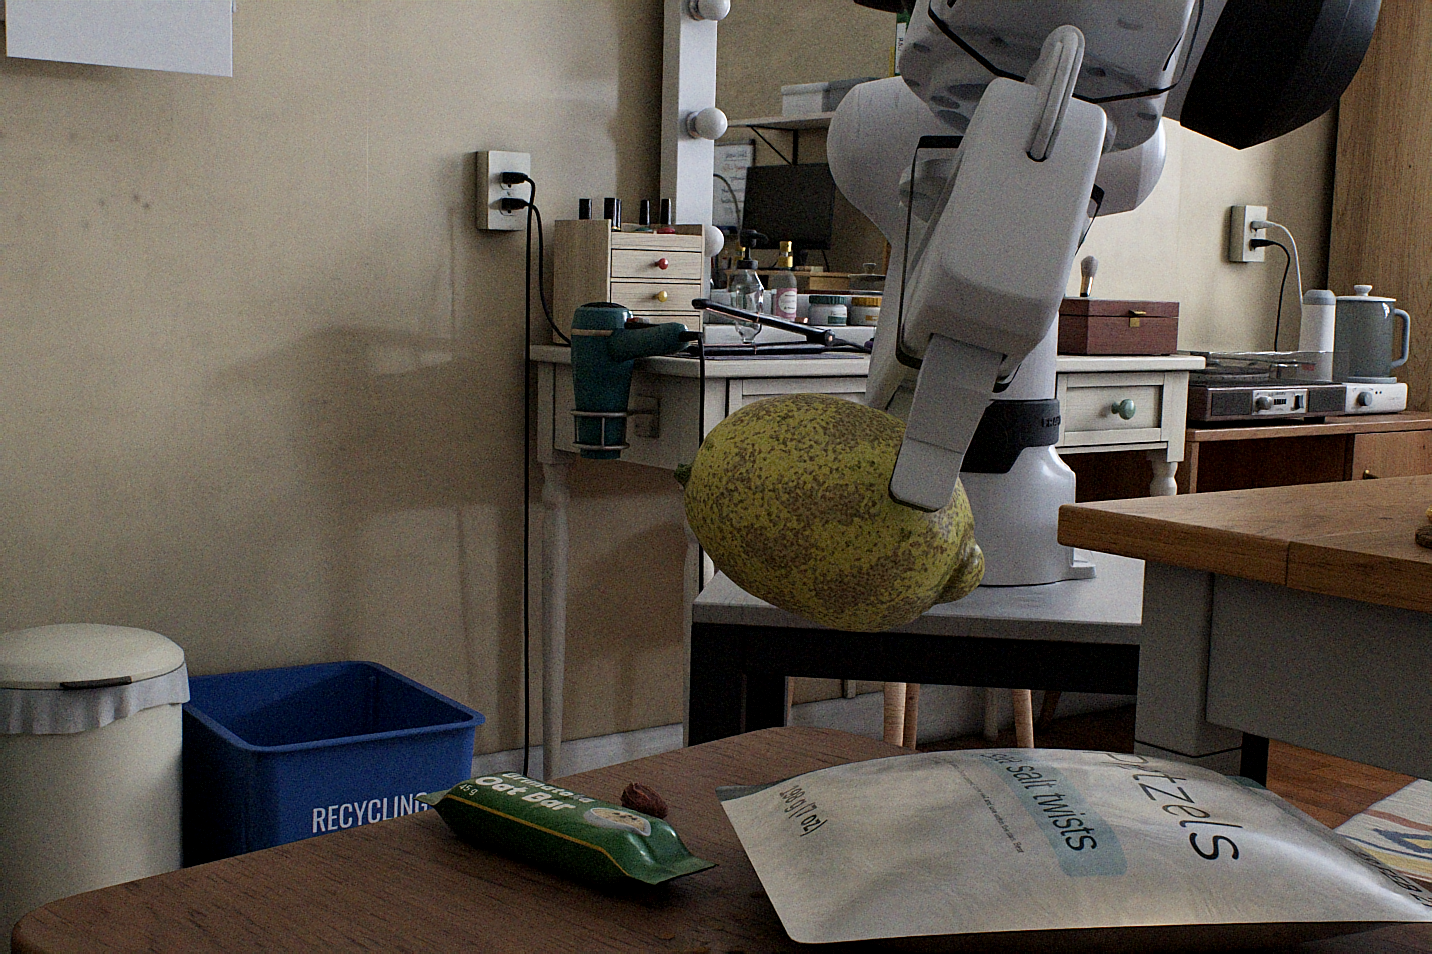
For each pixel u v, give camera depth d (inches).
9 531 90.19
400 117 100.48
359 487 101.60
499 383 106.33
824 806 22.16
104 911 21.73
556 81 106.28
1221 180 144.56
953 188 19.88
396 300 101.65
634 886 23.13
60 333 90.58
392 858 23.96
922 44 22.29
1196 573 38.37
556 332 100.11
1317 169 152.08
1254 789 24.91
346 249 99.45
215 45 88.44
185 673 84.65
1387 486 45.03
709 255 107.99
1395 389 140.30
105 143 90.85
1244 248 145.10
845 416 21.46
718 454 21.54
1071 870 19.87
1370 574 33.43
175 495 95.17
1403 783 123.37
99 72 90.26
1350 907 20.11
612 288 101.48
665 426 95.91
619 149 109.49
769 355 97.92
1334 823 113.65
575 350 93.96
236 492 97.21
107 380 92.29
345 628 102.10
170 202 93.20
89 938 20.86
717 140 110.02
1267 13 25.13
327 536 100.76
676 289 104.26
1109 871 19.92
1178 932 19.83
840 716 125.17
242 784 84.36
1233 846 20.46
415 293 102.32
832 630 48.62
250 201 95.80
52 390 90.67
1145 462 123.07
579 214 104.56
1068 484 54.18
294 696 99.18
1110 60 20.95
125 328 92.54
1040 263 18.70
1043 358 53.15
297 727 99.38
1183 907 19.84
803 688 123.69
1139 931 19.73
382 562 103.03
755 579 21.61
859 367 98.27
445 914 21.94
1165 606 39.09
